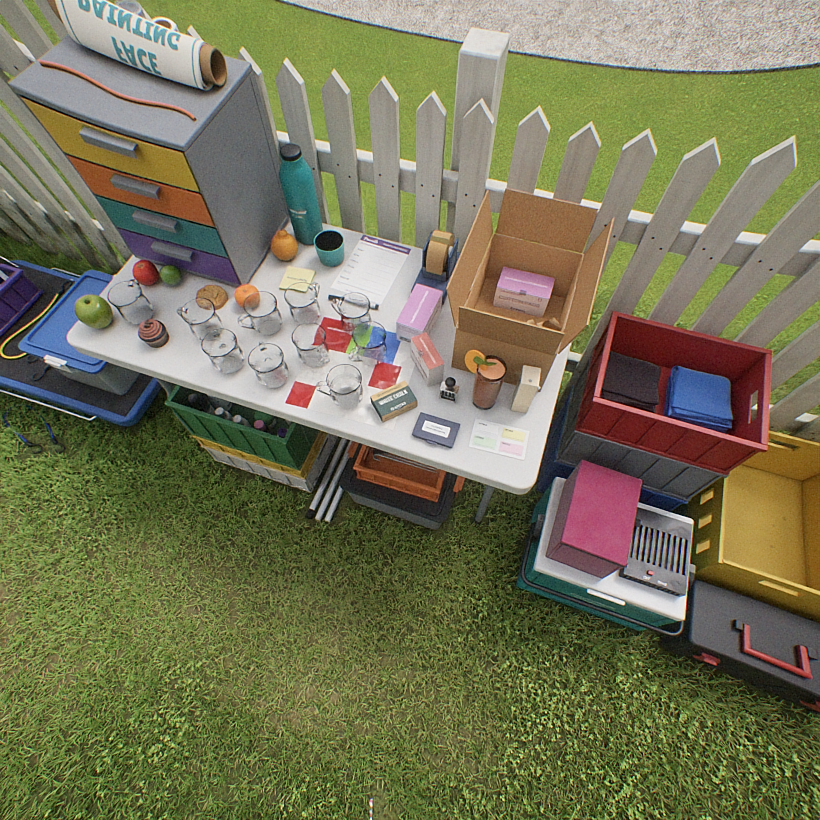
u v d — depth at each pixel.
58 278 2.069
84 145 1.083
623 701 1.509
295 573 1.705
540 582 1.518
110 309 1.258
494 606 1.620
